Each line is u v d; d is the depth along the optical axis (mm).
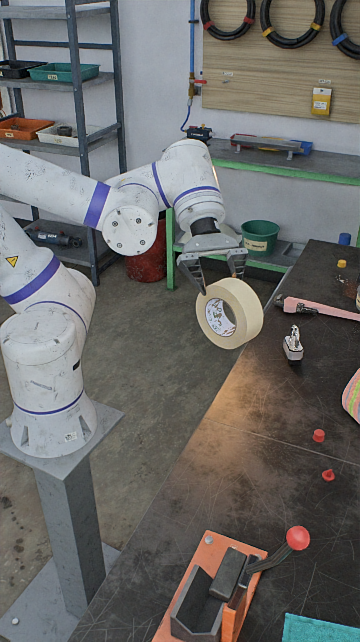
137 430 2403
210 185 1089
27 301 1240
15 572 1840
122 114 3245
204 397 2580
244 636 792
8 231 1200
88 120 3439
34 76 2937
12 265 1215
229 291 1019
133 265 3428
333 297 1586
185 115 3158
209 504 989
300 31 2666
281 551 641
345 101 2745
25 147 3129
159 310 3214
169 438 2362
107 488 2139
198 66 2983
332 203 3063
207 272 3595
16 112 3517
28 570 1847
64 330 1127
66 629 1666
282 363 1331
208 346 2916
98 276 3428
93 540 1530
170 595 846
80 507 1412
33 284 1225
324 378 1283
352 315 1474
